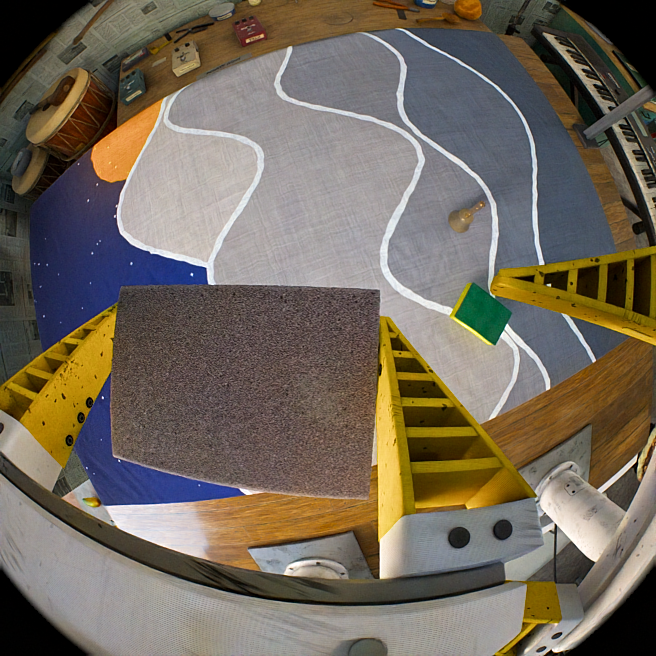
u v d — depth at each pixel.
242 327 0.097
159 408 0.094
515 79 0.381
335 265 0.426
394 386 0.077
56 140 0.524
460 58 0.386
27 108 0.440
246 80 0.411
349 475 0.089
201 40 0.549
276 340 0.096
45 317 0.459
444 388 0.076
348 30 0.530
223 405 0.094
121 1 0.295
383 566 0.053
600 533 0.226
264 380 0.094
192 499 0.462
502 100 0.389
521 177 0.400
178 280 0.439
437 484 0.060
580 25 0.403
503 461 0.056
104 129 0.659
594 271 0.056
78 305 0.453
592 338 0.408
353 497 0.088
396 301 0.423
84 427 0.468
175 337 0.097
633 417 0.409
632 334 0.058
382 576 0.051
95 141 0.663
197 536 0.470
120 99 0.533
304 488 0.089
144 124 0.423
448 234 0.414
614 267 0.056
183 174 0.428
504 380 0.422
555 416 0.421
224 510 0.461
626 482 1.272
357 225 0.421
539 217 0.402
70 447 0.070
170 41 0.550
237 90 0.414
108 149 0.429
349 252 0.424
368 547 0.452
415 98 0.401
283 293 0.098
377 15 0.520
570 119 0.379
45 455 0.057
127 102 0.559
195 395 0.094
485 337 0.397
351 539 0.443
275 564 0.455
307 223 0.424
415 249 0.418
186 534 0.471
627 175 0.493
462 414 0.069
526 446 0.427
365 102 0.406
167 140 0.426
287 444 0.091
